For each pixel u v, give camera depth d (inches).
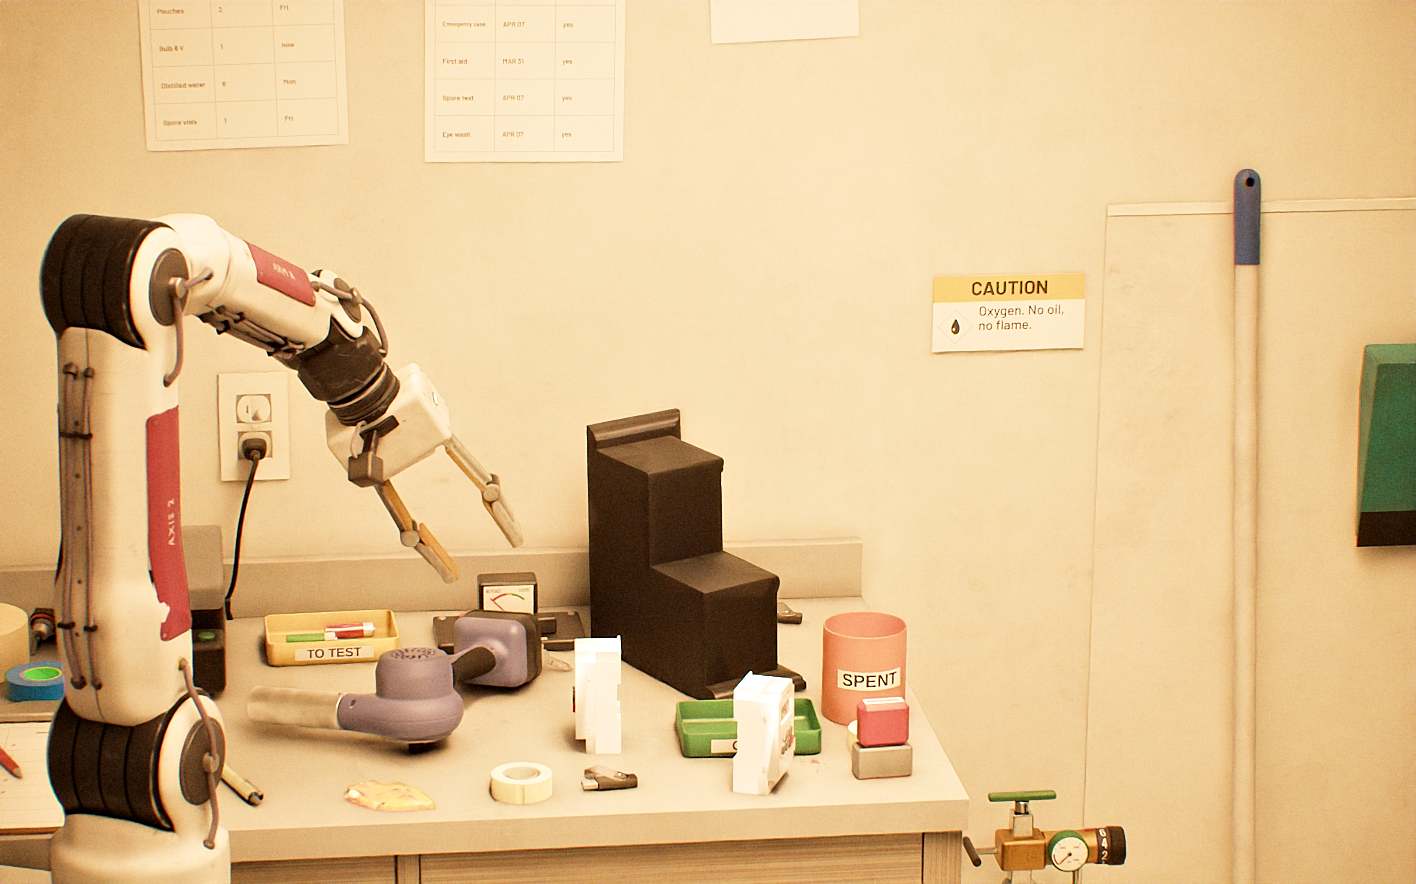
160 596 115.89
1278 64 150.73
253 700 137.46
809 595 153.77
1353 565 157.34
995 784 158.22
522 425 151.00
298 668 145.18
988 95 149.55
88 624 115.51
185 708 117.70
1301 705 158.89
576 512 152.36
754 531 153.58
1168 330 153.28
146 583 115.75
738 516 153.30
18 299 146.87
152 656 116.28
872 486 153.68
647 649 144.43
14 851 128.42
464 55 146.30
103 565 115.39
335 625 147.95
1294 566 157.01
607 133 147.93
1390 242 153.42
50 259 113.50
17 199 145.73
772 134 148.87
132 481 114.84
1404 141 152.36
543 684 143.61
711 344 151.05
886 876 133.98
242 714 140.23
